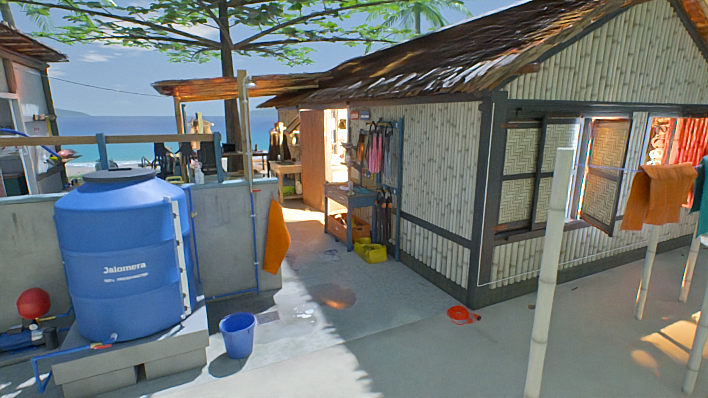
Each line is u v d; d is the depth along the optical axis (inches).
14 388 93.63
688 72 161.08
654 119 198.60
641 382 96.04
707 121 155.56
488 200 122.46
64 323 116.71
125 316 92.23
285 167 284.59
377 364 102.88
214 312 129.85
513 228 132.89
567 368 101.33
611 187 125.17
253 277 141.67
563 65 124.87
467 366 102.10
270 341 113.22
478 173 121.55
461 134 127.68
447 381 96.33
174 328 100.13
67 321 116.96
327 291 145.44
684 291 136.31
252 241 138.39
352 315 128.00
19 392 92.28
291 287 148.79
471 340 113.91
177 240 96.82
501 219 128.44
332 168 262.76
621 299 139.45
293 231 220.65
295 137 315.36
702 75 166.78
